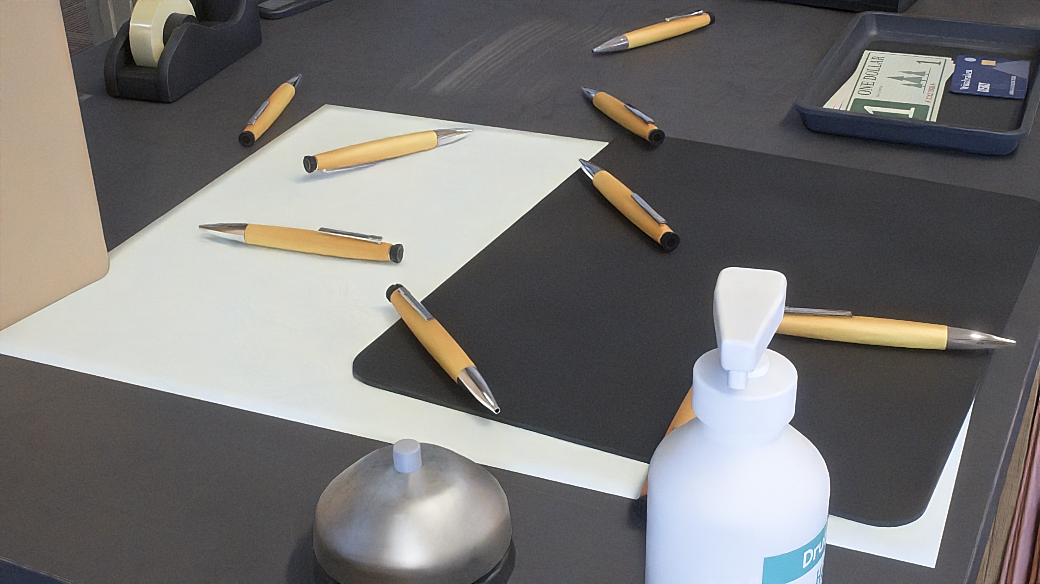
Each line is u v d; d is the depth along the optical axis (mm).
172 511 612
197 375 711
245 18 1142
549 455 642
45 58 736
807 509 457
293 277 803
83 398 695
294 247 825
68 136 760
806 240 822
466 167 937
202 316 765
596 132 987
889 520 589
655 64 1110
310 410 680
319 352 728
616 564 573
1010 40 1108
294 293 786
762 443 457
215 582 569
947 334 701
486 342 727
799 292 767
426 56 1141
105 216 883
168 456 649
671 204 871
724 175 908
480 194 898
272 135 997
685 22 1165
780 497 453
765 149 953
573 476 627
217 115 1034
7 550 590
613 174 914
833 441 641
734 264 798
